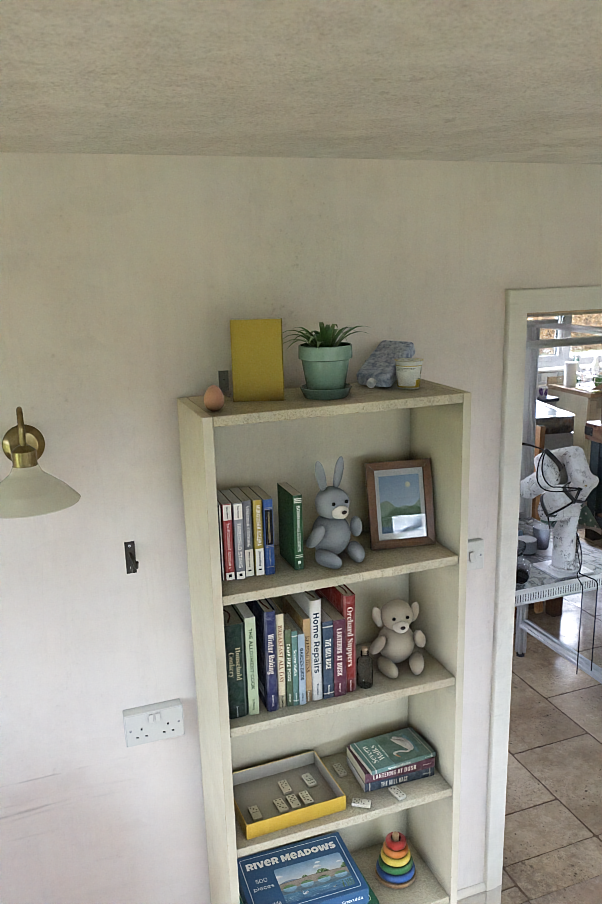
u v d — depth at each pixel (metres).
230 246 1.766
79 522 1.781
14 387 1.669
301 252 1.827
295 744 2.078
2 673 1.794
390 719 2.171
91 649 1.857
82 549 1.797
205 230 1.738
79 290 1.672
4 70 0.913
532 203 2.016
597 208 2.089
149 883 2.055
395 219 1.892
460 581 1.840
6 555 1.739
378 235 1.886
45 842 1.924
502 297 2.045
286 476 1.899
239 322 1.657
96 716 1.899
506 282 2.039
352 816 1.887
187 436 1.692
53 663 1.832
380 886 2.099
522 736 3.480
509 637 2.289
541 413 5.544
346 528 1.810
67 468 1.745
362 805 1.914
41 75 0.943
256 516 1.706
